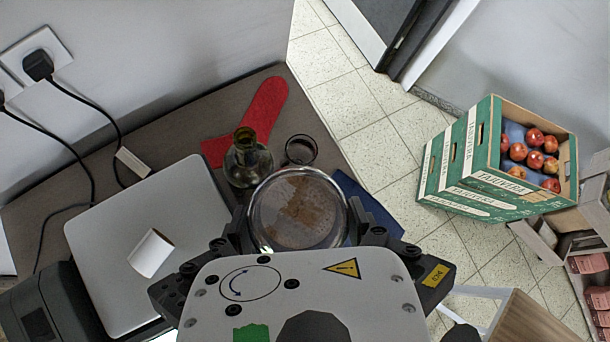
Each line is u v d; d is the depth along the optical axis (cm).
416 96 170.3
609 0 72.6
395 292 12.5
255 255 15.9
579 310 151.4
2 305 40.1
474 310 144.1
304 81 163.2
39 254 56.5
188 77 63.7
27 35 32.3
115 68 49.1
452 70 142.0
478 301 145.5
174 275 16.8
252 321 11.2
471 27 115.6
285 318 11.2
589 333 148.4
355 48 173.0
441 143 142.1
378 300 12.0
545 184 109.7
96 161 63.6
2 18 27.5
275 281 13.5
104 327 44.4
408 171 158.0
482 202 130.3
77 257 46.5
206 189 52.6
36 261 54.4
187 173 52.8
